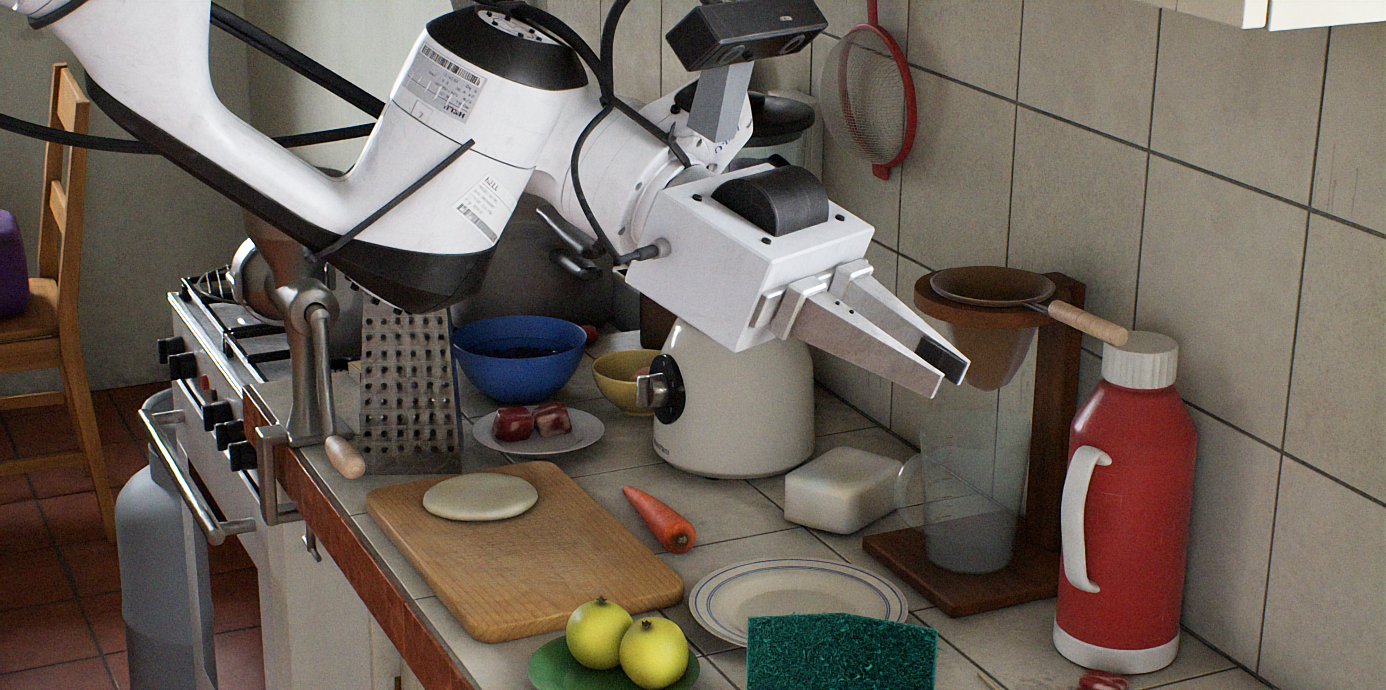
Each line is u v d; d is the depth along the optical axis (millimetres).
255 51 4688
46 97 4610
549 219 2449
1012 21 1905
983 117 1971
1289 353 1619
